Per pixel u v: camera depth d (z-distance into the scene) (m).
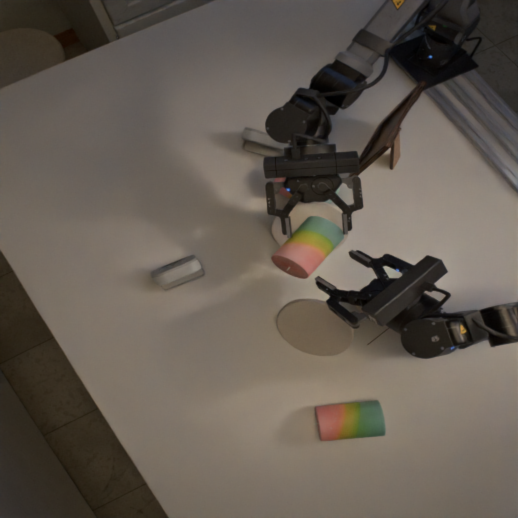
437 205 1.085
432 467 0.959
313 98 0.768
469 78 1.139
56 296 1.050
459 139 1.121
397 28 0.766
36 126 1.145
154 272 1.008
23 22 1.968
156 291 1.049
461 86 1.130
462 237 1.067
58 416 1.802
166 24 1.206
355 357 1.011
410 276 0.744
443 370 1.002
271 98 1.152
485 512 0.938
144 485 1.742
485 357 1.007
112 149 1.128
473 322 0.700
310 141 0.837
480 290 1.039
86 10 1.443
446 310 1.031
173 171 1.113
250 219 1.084
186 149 1.125
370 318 0.740
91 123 1.145
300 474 0.960
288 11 1.209
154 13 1.416
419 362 1.007
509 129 1.125
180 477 0.962
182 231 1.080
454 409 0.984
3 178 1.116
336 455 0.967
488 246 1.061
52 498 1.520
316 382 1.001
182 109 1.149
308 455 0.968
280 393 0.997
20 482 1.431
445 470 0.957
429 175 1.102
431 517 0.938
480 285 1.042
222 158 1.119
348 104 0.828
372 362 1.008
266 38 1.191
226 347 1.020
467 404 0.986
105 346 1.024
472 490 0.948
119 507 1.726
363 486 0.953
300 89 0.776
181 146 1.127
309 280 1.050
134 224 1.085
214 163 1.116
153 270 1.033
